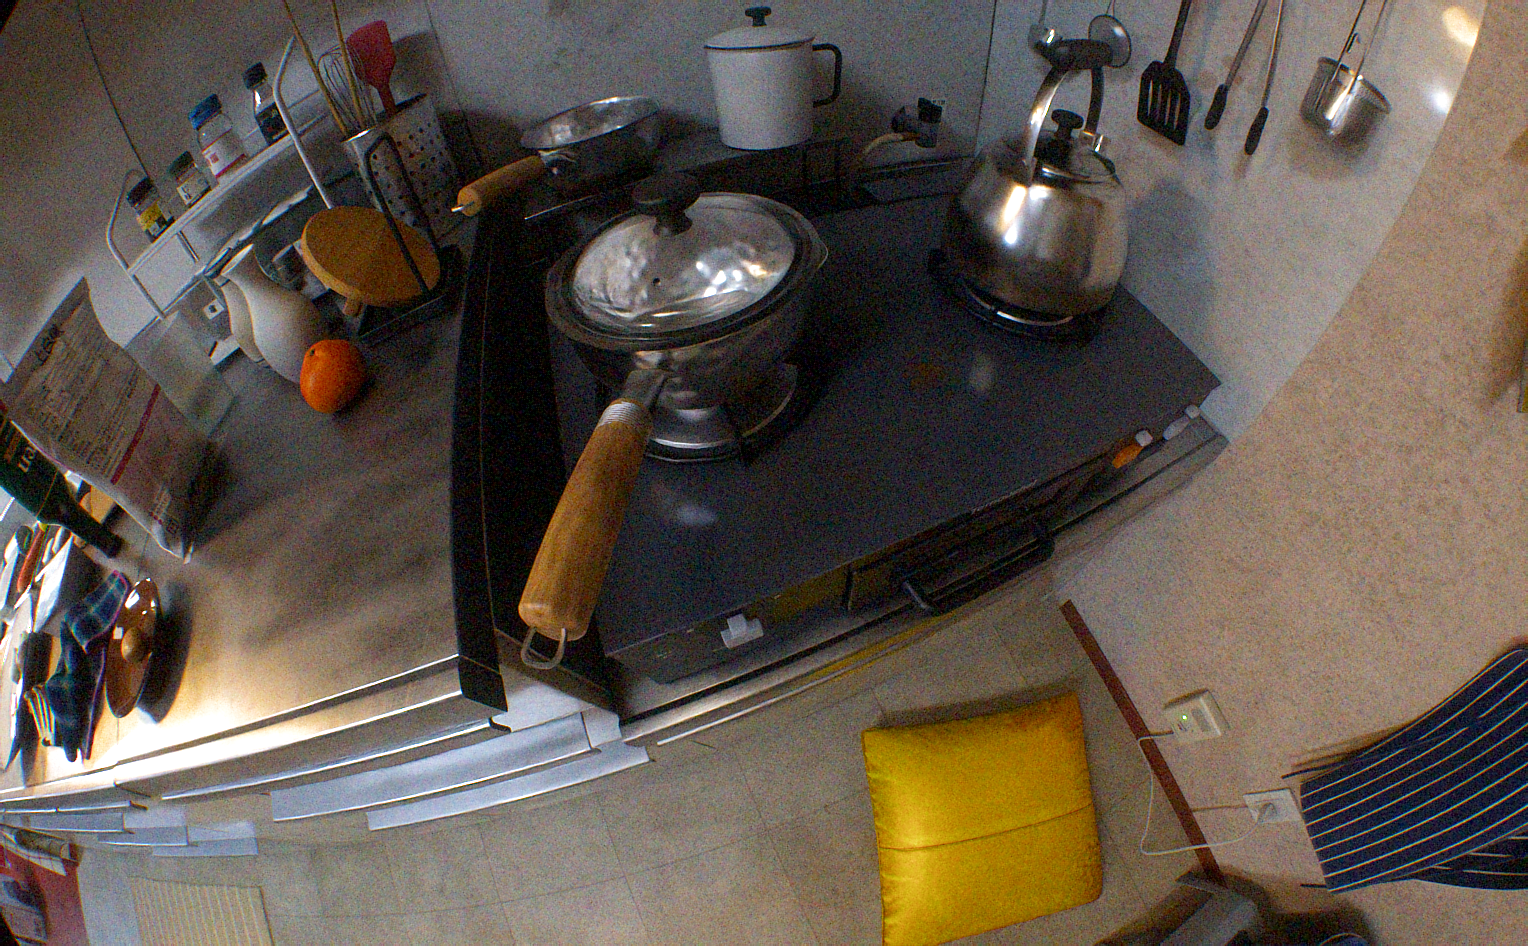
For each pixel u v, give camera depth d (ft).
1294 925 1.400
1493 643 0.620
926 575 1.411
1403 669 1.026
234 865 1.927
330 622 0.703
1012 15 1.809
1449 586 0.831
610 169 1.522
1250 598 1.834
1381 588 1.139
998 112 2.272
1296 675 1.594
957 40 1.990
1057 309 1.303
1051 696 3.124
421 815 1.396
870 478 1.164
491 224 1.685
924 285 1.561
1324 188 0.972
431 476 0.882
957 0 1.800
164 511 0.686
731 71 1.498
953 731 2.731
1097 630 3.120
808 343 1.380
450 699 0.638
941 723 2.834
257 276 0.822
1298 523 1.511
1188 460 1.733
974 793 2.445
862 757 2.990
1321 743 1.436
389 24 1.037
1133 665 2.817
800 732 3.095
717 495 1.150
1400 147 0.637
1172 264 1.747
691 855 2.645
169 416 0.738
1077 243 1.153
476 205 1.068
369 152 0.818
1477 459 0.692
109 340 0.513
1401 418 0.971
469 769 1.095
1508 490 0.577
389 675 0.658
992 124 2.360
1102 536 1.745
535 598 0.523
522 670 0.891
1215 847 2.172
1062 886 2.157
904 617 1.461
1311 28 0.694
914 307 1.498
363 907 2.108
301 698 0.615
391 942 1.998
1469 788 0.517
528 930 2.262
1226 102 1.158
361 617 0.713
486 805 1.454
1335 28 0.616
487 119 1.546
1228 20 0.949
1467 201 0.494
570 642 1.224
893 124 2.296
